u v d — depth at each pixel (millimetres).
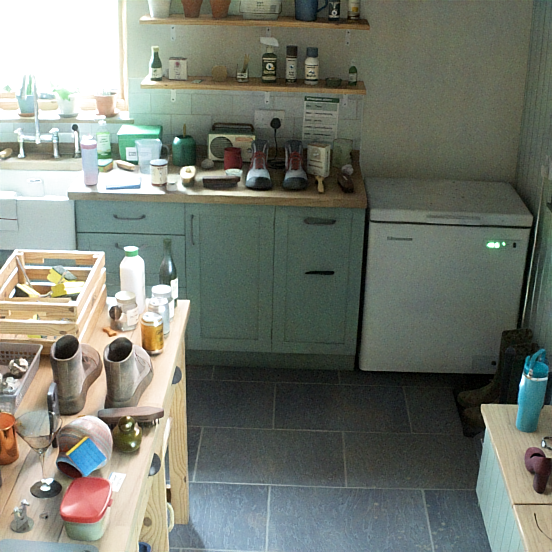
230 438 3841
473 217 3992
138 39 4288
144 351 2554
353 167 4395
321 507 3423
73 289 2789
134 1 4213
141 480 2093
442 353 4278
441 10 4198
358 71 4330
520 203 4138
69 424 2076
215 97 4398
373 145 4478
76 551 1824
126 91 4554
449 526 3324
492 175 4524
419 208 4021
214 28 4261
